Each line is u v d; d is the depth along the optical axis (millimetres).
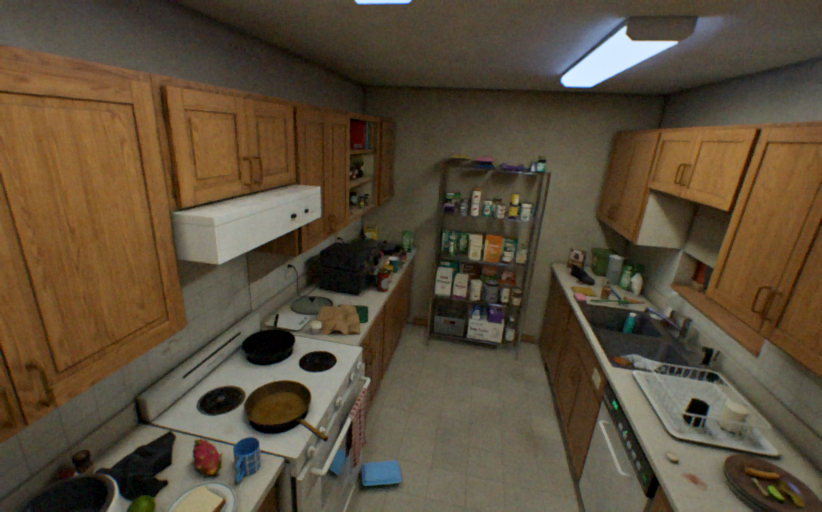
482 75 2607
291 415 1498
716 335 2080
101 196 887
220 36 1639
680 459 1414
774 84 1890
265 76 1997
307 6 1341
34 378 792
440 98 3411
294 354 1931
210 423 1458
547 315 3675
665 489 1306
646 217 2517
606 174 3269
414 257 3941
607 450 1853
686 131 2042
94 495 1055
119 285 961
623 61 1610
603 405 1971
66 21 1052
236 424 1460
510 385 3240
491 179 3530
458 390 3139
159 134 1045
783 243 1311
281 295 2417
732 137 1653
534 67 2219
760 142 1480
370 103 3560
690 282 2571
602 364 2020
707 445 1488
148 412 1429
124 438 1367
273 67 2059
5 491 1037
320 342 2053
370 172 3290
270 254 2248
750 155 1546
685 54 1716
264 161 1529
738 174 1584
